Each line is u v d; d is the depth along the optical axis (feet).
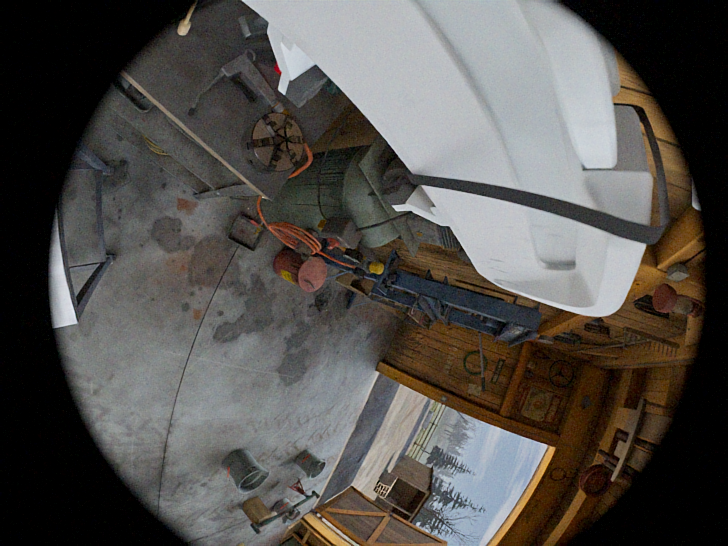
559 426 6.710
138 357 2.340
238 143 1.094
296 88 0.232
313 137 1.559
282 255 4.493
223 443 4.038
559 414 7.003
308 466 6.662
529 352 8.513
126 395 2.081
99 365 1.693
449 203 0.248
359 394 10.386
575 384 7.056
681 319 2.078
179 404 3.047
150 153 1.713
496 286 5.914
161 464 2.484
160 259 2.553
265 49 0.922
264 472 4.451
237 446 4.442
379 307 9.647
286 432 6.174
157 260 2.511
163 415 2.712
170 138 1.339
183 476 2.921
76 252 1.327
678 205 1.029
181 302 3.000
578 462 5.497
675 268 1.223
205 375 3.575
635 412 2.934
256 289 4.369
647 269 1.658
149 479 2.127
